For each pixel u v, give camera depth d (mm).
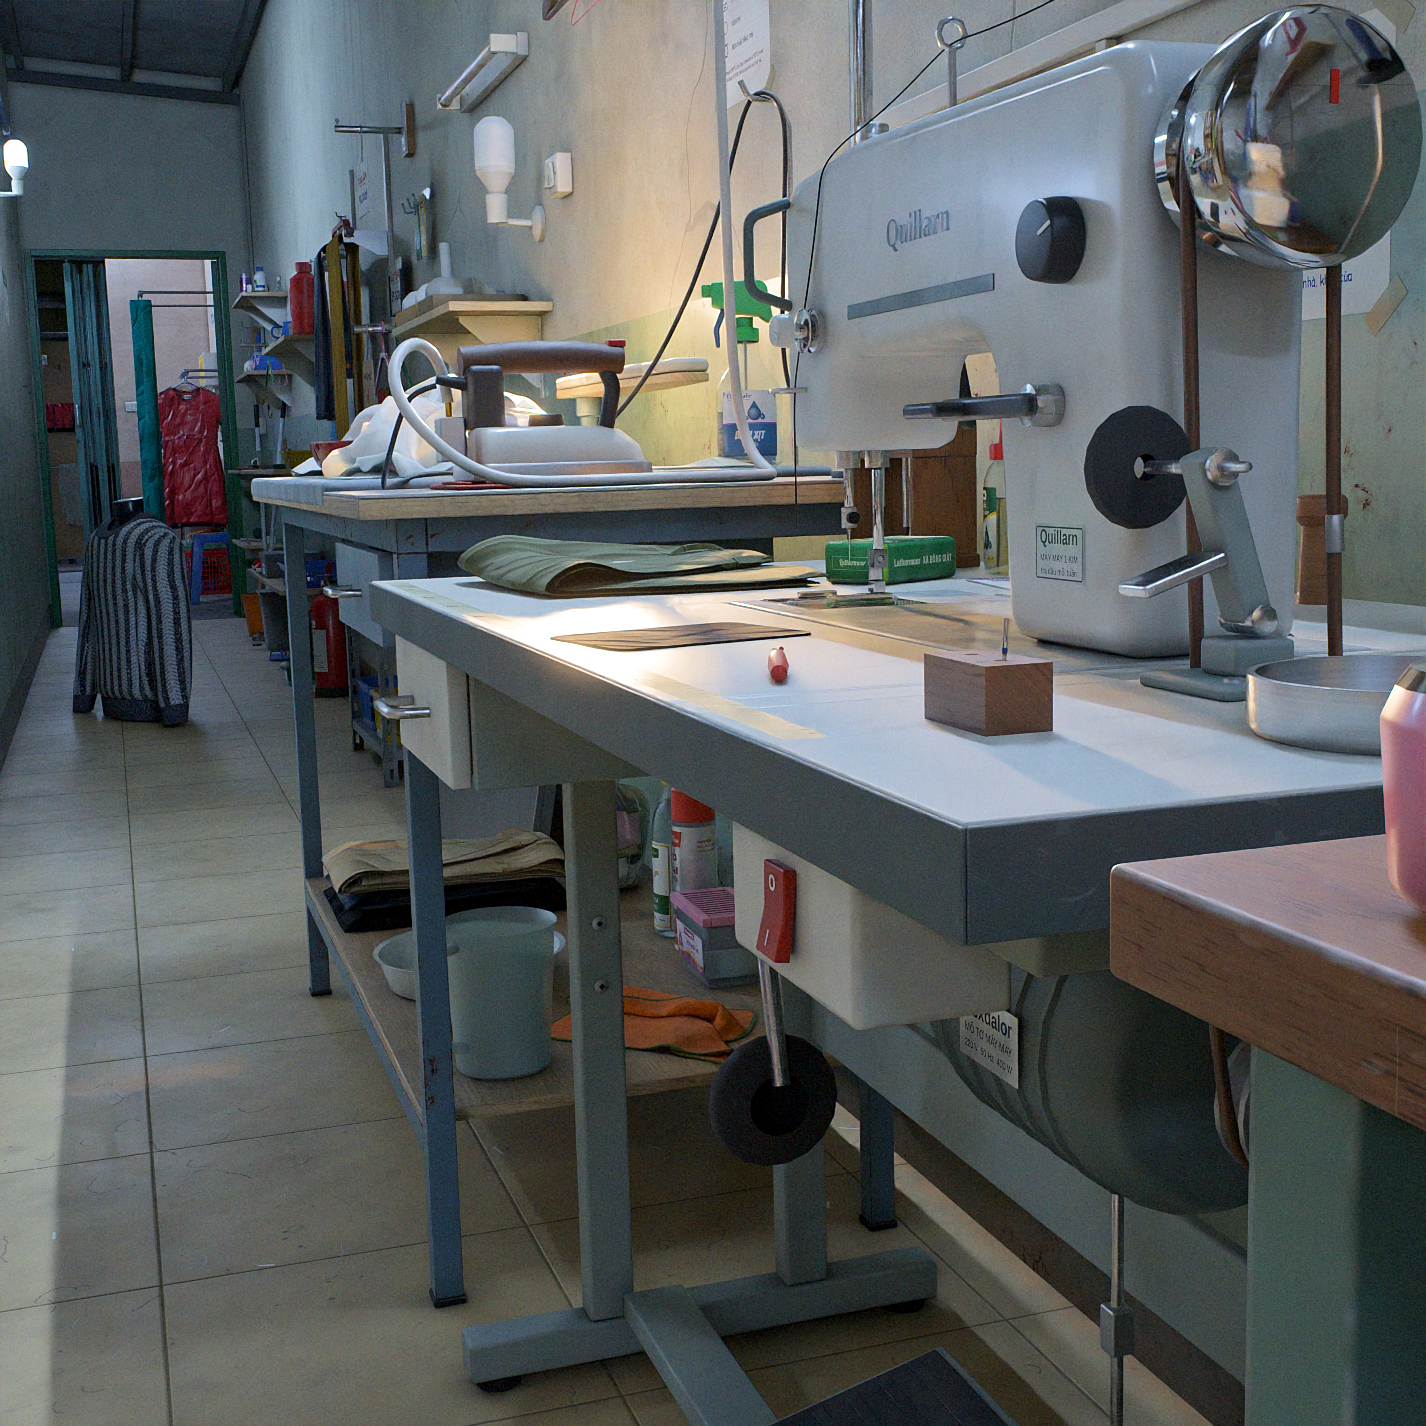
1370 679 688
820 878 649
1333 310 833
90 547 6303
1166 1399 1633
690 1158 2224
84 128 9870
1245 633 762
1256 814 536
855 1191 2111
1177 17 1488
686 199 2735
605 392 1883
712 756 714
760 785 662
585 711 904
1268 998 393
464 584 1558
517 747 1327
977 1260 1923
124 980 3072
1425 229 1230
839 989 639
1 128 8563
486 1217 2067
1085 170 862
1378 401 1288
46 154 9826
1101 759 603
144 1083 2552
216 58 9572
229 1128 2368
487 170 3538
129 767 5287
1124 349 844
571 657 959
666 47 2774
